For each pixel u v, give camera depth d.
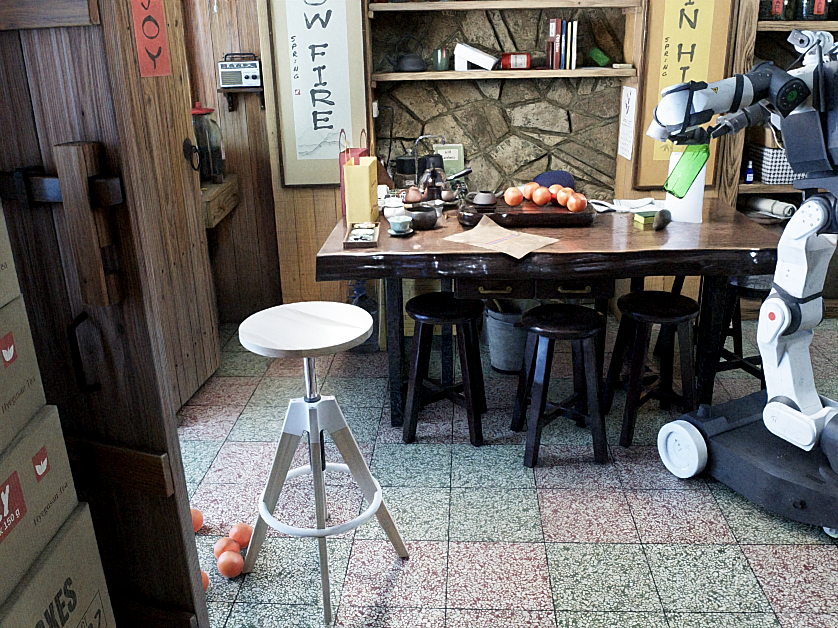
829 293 4.001
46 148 1.378
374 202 3.106
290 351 1.815
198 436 3.000
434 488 2.622
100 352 1.509
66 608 1.336
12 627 1.162
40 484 1.289
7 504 1.186
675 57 3.567
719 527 2.371
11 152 1.414
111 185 1.315
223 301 4.148
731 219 3.042
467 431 2.994
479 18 3.776
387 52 3.845
